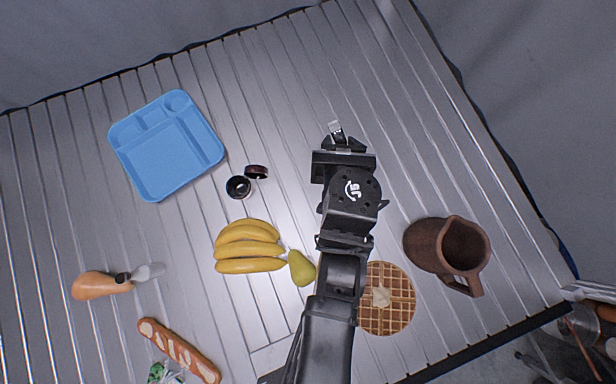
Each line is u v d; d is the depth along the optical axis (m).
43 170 0.654
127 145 0.649
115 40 0.626
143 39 0.662
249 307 0.586
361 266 0.291
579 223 0.552
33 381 0.560
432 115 0.682
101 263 0.607
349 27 0.753
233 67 0.727
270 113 0.685
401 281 0.580
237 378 0.556
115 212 0.640
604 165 0.467
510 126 0.613
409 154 0.660
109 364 0.563
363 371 0.558
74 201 0.638
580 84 0.453
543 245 0.612
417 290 0.603
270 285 0.595
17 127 0.679
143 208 0.633
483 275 0.599
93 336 0.575
